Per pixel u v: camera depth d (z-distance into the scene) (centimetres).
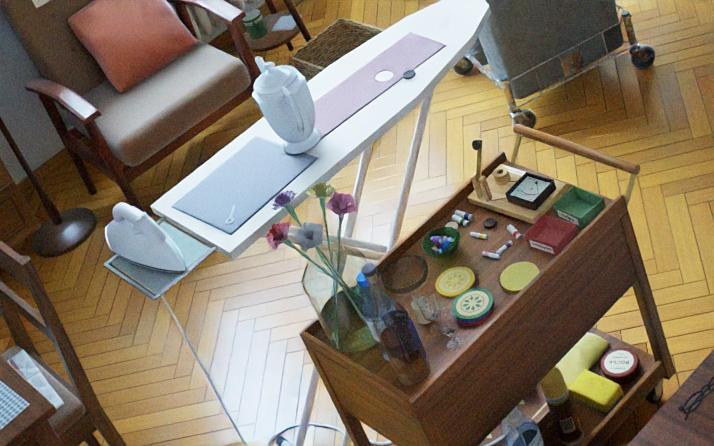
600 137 402.3
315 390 331.0
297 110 282.5
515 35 401.8
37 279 297.6
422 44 316.5
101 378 389.0
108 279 430.7
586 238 273.7
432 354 262.6
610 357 308.5
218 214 285.8
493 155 413.9
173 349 388.5
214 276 411.9
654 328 296.8
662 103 405.8
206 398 365.4
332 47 480.0
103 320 412.8
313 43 474.8
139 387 379.4
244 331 384.1
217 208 287.9
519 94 412.4
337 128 298.3
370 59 319.4
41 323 310.8
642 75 422.0
